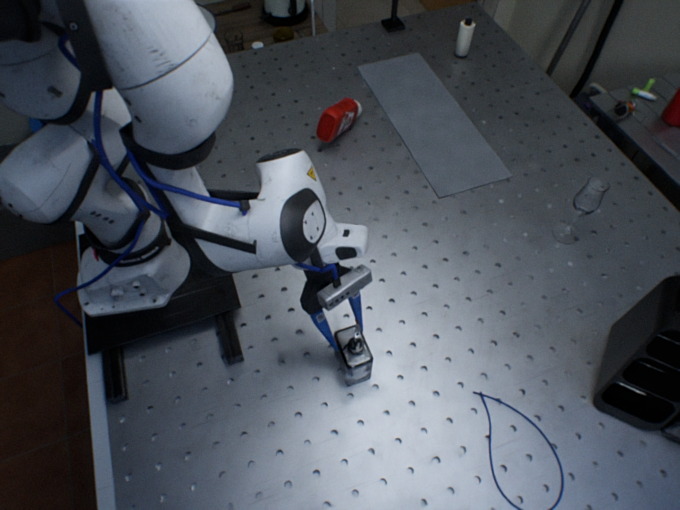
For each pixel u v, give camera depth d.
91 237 0.828
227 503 0.776
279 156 0.650
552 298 0.980
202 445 0.826
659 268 1.019
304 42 1.477
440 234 1.071
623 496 0.778
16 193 0.617
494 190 1.141
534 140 1.234
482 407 0.859
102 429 0.844
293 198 0.615
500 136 1.243
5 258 1.999
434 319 0.956
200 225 0.620
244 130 1.260
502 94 1.336
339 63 1.417
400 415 0.852
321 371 0.898
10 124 1.985
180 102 0.444
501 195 1.133
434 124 1.263
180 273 0.953
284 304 0.976
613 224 1.084
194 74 0.437
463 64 1.412
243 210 0.609
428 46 1.462
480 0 2.524
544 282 1.001
